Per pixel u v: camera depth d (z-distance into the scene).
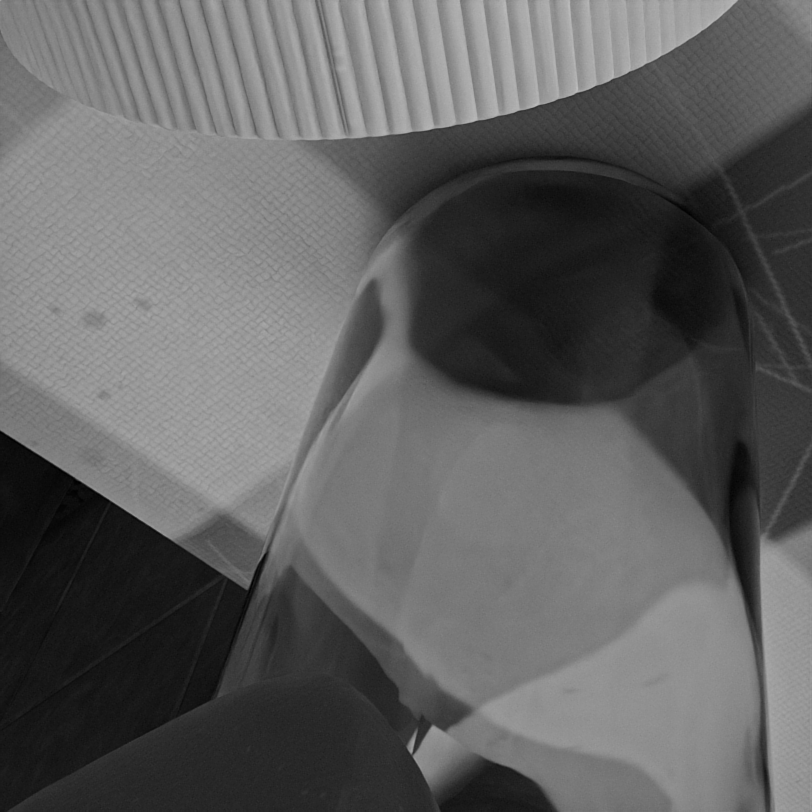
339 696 0.068
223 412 0.154
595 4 0.071
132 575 1.072
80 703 0.978
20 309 0.147
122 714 0.920
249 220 0.140
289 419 0.155
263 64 0.068
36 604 1.175
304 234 0.141
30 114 0.134
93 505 1.249
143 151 0.136
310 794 0.063
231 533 0.165
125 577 1.079
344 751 0.065
